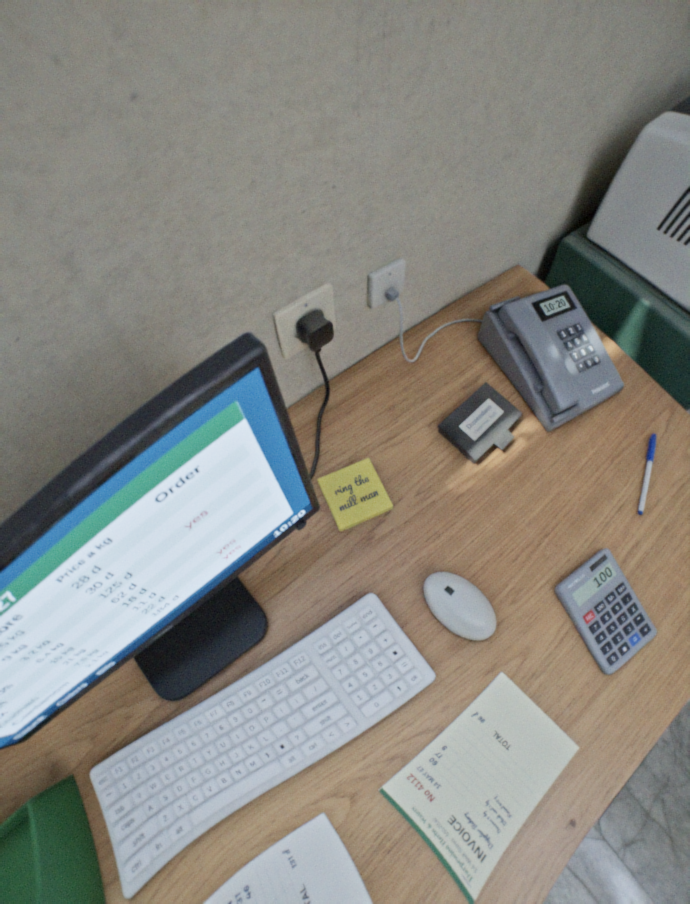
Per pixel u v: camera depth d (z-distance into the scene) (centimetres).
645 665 45.1
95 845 40.4
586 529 53.9
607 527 53.7
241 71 24.7
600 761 41.1
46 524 21.2
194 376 24.0
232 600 51.9
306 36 25.4
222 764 42.1
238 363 24.3
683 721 99.8
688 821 91.8
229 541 37.6
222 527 35.1
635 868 88.7
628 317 70.7
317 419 62.8
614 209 63.6
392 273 53.9
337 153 35.3
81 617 29.2
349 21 26.3
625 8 43.3
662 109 66.2
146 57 21.4
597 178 70.0
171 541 31.3
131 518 26.2
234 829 40.4
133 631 36.6
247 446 30.0
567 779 40.6
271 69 25.7
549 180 60.2
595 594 48.3
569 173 62.3
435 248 57.3
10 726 32.5
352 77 29.5
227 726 44.0
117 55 20.7
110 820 39.5
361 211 43.5
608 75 49.4
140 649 40.5
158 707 47.1
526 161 52.7
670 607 47.9
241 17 22.7
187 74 23.0
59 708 36.9
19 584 22.2
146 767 41.7
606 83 50.3
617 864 88.9
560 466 58.1
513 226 65.1
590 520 54.3
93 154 23.2
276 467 34.6
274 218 37.6
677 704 43.0
